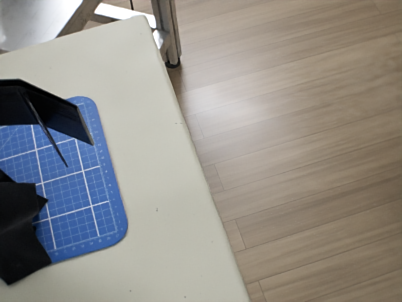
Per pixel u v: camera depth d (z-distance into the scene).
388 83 1.604
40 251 0.708
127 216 0.742
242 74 1.656
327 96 1.596
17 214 0.746
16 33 1.111
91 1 1.177
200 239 0.719
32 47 0.905
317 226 1.402
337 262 1.351
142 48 0.885
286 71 1.650
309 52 1.680
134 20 0.917
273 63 1.669
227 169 1.501
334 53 1.672
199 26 1.763
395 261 1.340
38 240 0.703
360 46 1.679
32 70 0.880
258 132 1.552
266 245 1.387
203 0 1.819
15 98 0.649
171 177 0.767
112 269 0.707
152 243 0.721
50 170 0.783
